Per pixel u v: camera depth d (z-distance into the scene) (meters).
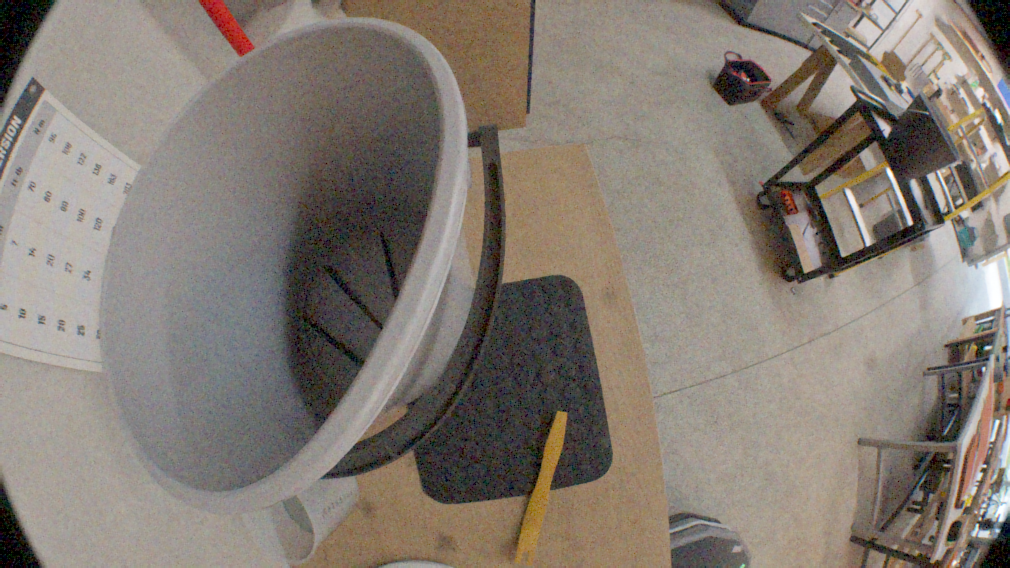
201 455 0.106
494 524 0.289
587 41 1.647
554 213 0.367
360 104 0.196
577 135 1.449
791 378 1.161
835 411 1.103
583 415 0.312
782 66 1.719
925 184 0.505
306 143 0.228
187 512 0.163
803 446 1.076
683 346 1.212
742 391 1.159
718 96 1.554
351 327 0.332
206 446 0.117
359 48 0.144
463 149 0.099
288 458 0.126
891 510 0.718
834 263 0.897
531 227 0.363
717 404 1.151
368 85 0.175
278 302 0.297
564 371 0.323
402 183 0.289
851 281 1.268
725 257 1.300
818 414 1.108
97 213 0.116
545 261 0.354
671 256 1.302
